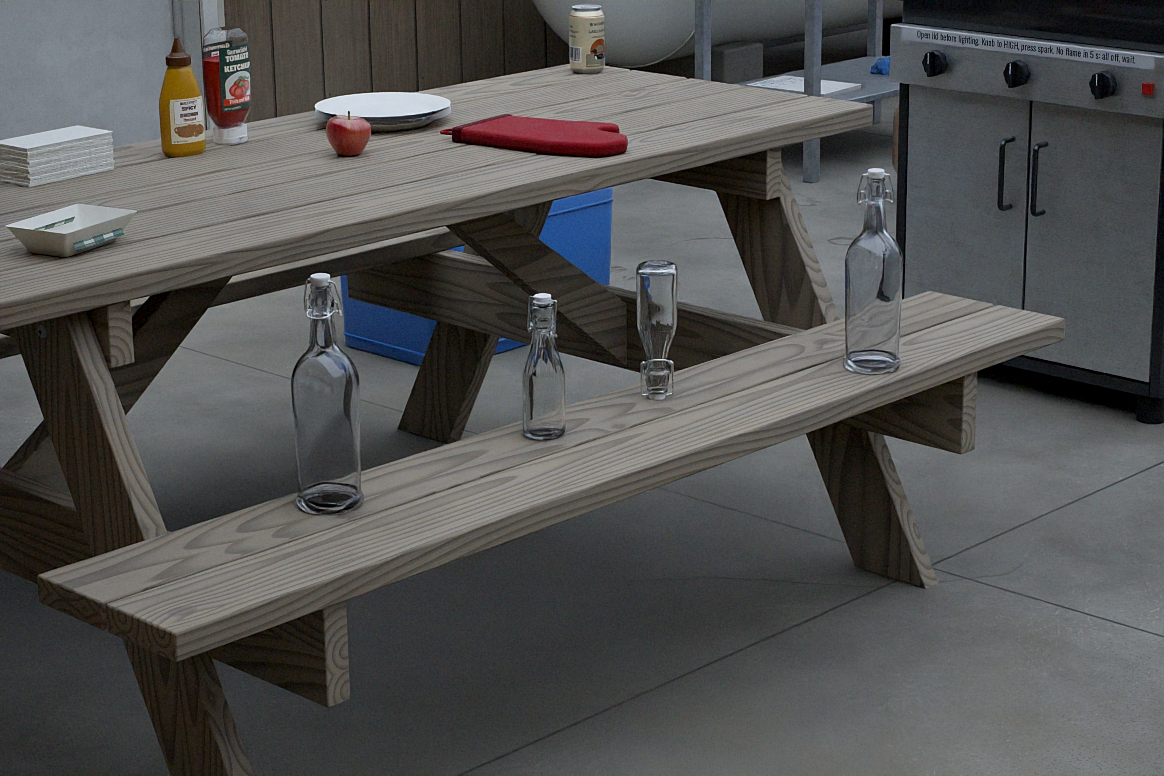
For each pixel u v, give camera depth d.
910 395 3.837
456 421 4.901
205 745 3.217
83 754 3.580
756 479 4.703
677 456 3.456
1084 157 4.949
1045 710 3.680
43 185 3.745
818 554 4.316
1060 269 5.047
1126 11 4.810
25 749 3.599
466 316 4.751
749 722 3.654
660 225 6.737
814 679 3.801
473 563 4.297
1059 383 5.275
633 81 4.549
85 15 7.456
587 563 4.289
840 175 7.326
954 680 3.790
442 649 3.933
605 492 3.360
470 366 4.833
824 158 7.566
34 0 7.317
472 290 4.722
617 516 4.516
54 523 3.428
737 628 4.000
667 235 6.624
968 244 5.194
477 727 3.650
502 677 3.824
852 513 4.229
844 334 4.038
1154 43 4.782
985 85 5.034
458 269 4.737
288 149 3.985
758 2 7.911
